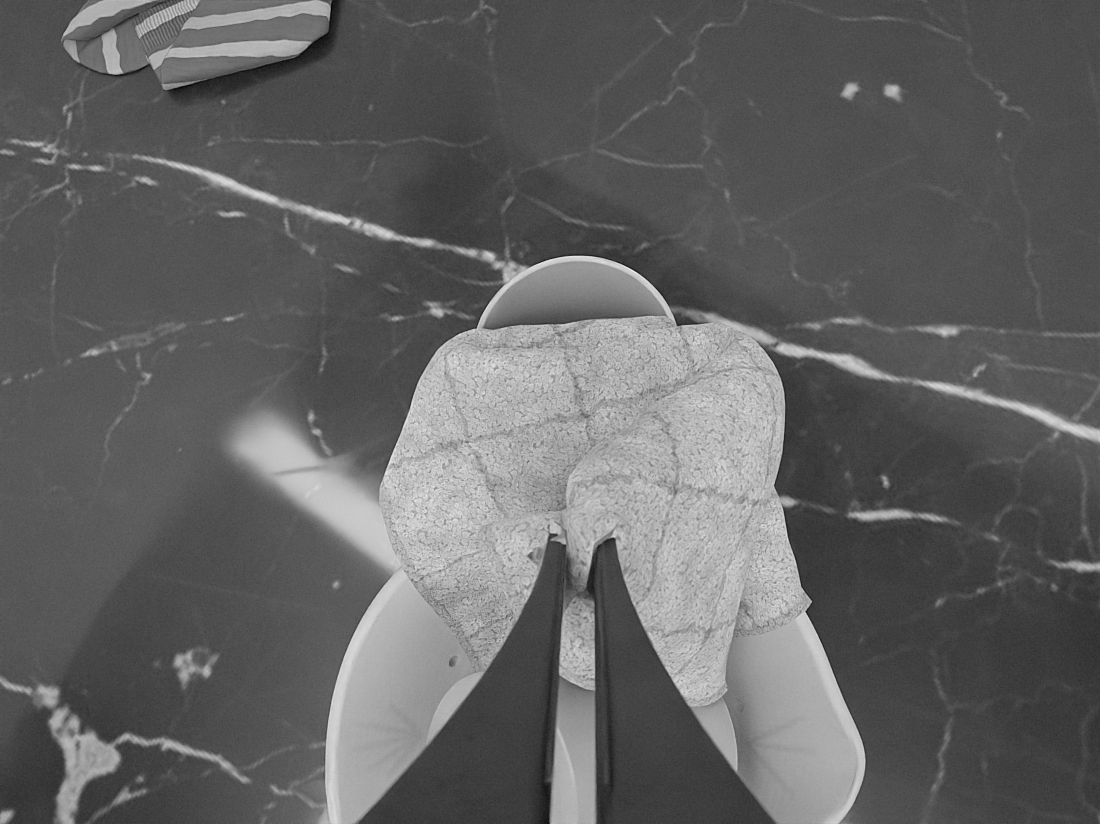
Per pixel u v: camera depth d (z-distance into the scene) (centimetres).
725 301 39.2
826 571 36.1
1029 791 33.4
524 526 21.9
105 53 45.6
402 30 44.3
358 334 40.6
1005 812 33.3
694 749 12.7
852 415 37.5
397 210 41.9
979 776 33.7
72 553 39.4
